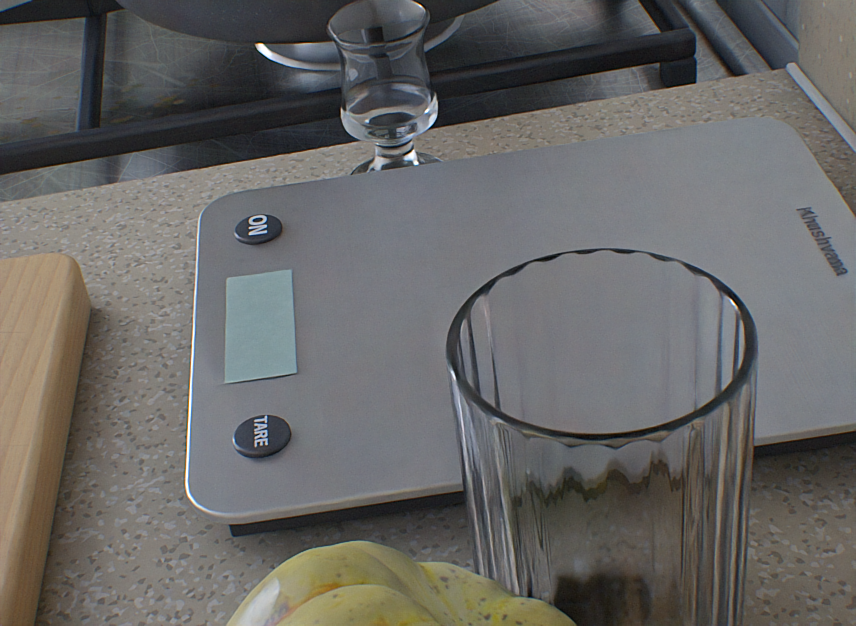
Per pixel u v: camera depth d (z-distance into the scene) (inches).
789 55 25.76
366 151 22.54
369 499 14.90
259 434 15.71
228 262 18.76
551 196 19.25
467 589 11.60
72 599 15.29
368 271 18.25
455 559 15.17
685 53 24.06
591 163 19.84
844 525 14.98
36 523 15.50
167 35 28.58
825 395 15.38
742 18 28.00
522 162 20.06
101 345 19.03
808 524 15.05
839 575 14.43
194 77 26.88
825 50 21.79
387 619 9.73
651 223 18.46
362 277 18.15
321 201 19.77
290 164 22.45
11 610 14.21
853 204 19.86
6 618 14.06
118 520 16.22
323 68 26.56
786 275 17.23
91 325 19.43
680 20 24.36
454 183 19.79
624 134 22.11
